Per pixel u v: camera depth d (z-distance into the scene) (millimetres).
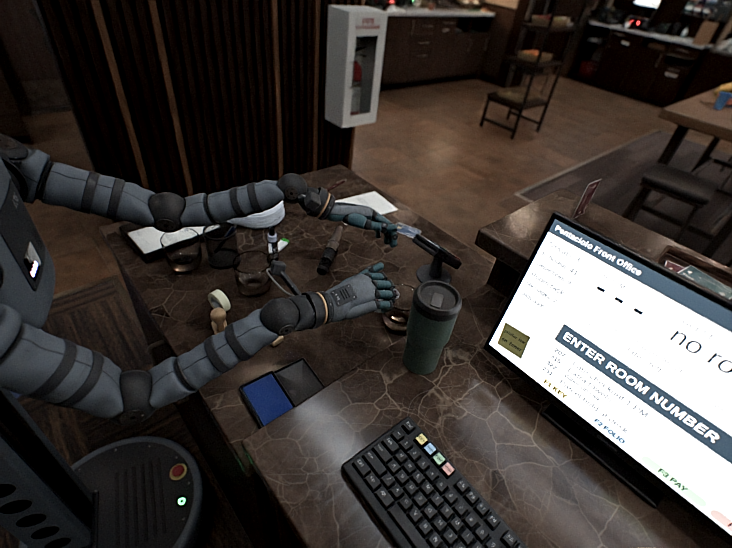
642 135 5105
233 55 2108
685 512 616
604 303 593
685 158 4619
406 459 609
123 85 1858
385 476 582
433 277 1125
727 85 2962
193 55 1975
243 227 1218
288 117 2490
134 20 1757
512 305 705
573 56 6970
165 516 1118
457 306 653
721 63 5536
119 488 1158
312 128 2676
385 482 576
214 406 765
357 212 851
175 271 1036
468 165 3744
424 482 589
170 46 1873
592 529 581
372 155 3665
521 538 561
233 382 809
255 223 1193
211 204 804
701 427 541
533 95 4404
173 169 2191
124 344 1796
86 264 2156
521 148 4245
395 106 4834
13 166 628
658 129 5393
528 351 703
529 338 695
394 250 1218
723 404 517
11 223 548
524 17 5535
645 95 6374
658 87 6215
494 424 693
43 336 508
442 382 747
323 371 854
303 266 1111
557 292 641
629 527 589
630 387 595
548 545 559
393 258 1186
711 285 728
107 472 1187
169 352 1000
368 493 568
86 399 544
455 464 631
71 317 1876
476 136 4365
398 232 1296
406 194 3171
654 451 592
